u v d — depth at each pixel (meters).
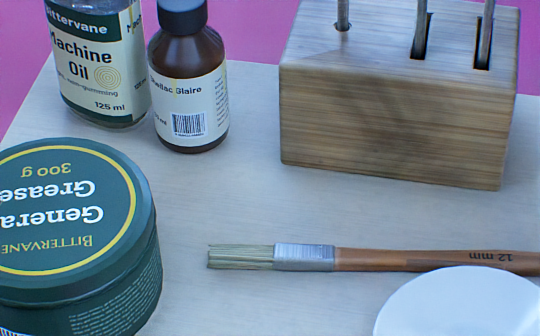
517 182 0.599
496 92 0.545
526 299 0.517
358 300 0.541
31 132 0.636
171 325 0.532
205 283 0.551
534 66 1.149
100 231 0.498
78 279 0.478
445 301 0.524
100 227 0.500
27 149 0.539
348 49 0.570
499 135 0.564
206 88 0.587
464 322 0.524
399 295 0.515
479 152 0.574
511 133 0.628
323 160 0.602
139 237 0.496
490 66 0.560
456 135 0.570
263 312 0.537
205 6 0.567
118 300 0.501
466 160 0.580
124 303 0.505
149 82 0.628
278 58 1.164
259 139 0.628
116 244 0.492
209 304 0.541
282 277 0.553
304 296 0.544
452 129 0.567
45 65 0.682
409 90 0.556
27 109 0.651
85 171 0.527
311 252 0.551
